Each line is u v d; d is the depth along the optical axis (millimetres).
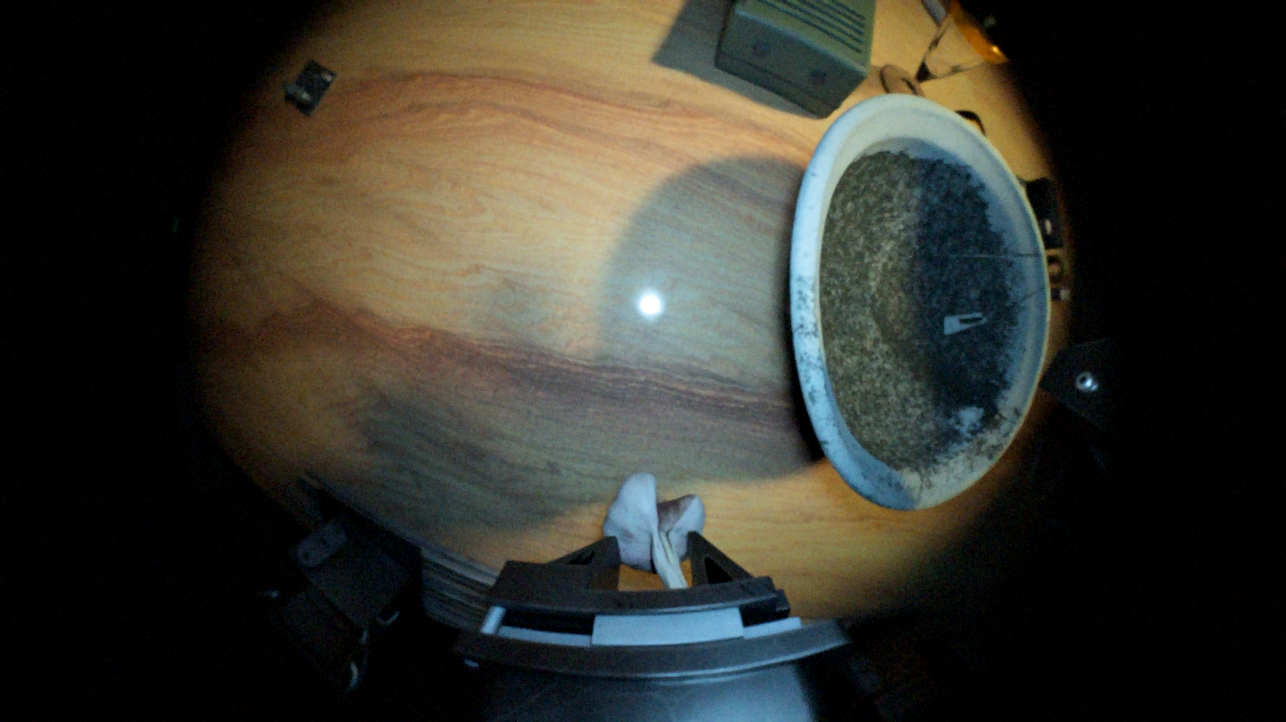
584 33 169
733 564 90
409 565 179
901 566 223
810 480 206
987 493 220
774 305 193
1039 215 173
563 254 186
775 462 203
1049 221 162
